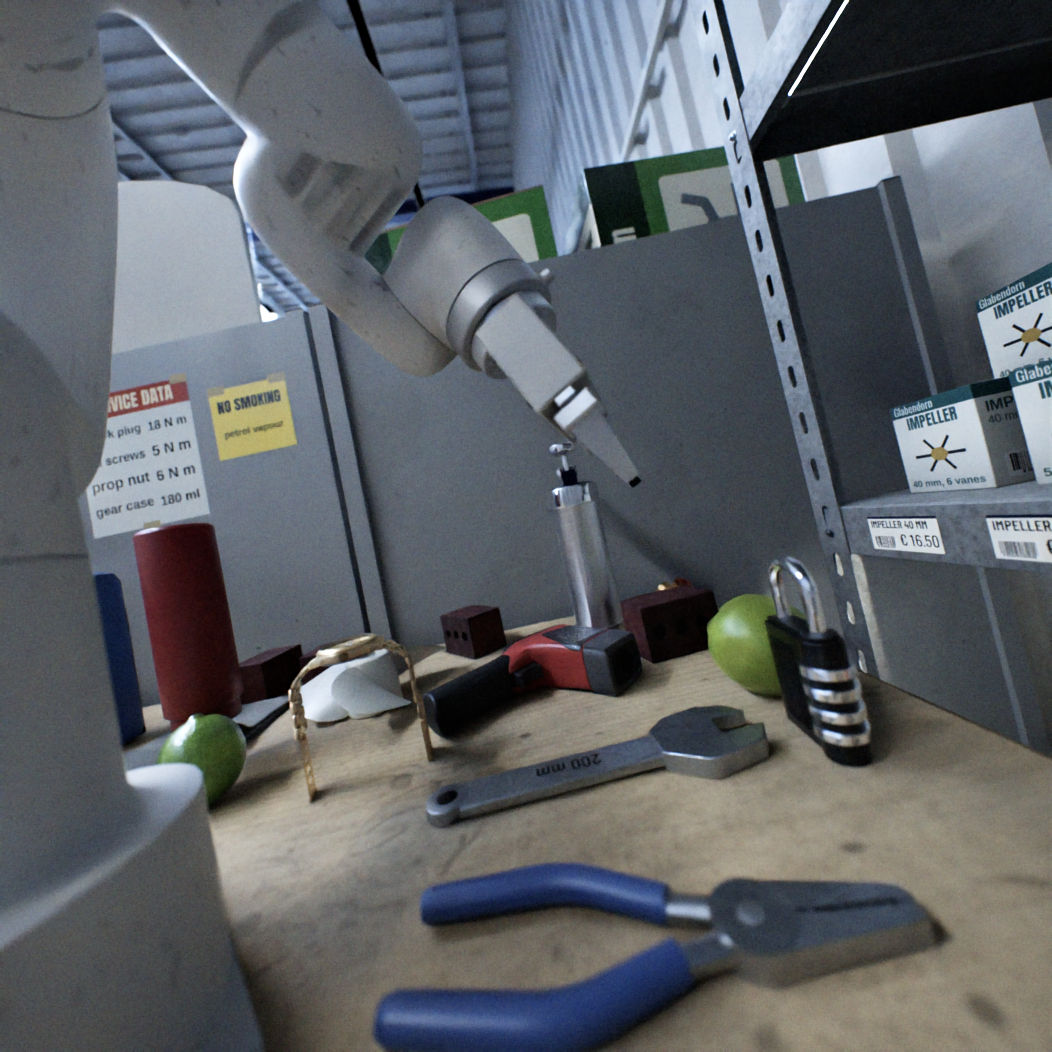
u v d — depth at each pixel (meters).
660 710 0.296
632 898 0.151
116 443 0.683
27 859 0.122
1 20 0.174
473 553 0.666
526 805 0.227
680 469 0.666
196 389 0.685
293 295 7.996
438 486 0.672
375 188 0.257
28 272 0.231
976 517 0.291
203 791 0.168
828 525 0.437
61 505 0.150
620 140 2.016
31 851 0.123
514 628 0.621
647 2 1.546
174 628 0.330
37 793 0.127
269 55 0.216
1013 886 0.137
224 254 0.714
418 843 0.216
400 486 0.673
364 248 0.290
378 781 0.283
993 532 0.282
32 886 0.120
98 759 0.145
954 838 0.158
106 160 0.252
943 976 0.118
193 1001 0.137
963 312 0.739
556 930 0.155
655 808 0.205
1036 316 0.358
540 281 0.273
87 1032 0.112
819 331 0.672
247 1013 0.143
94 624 0.157
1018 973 0.116
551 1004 0.121
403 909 0.178
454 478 0.672
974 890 0.138
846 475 0.662
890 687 0.264
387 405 0.679
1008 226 0.653
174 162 5.192
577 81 2.448
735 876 0.161
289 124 0.230
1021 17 0.404
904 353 0.668
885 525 0.367
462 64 4.527
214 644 0.345
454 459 0.673
